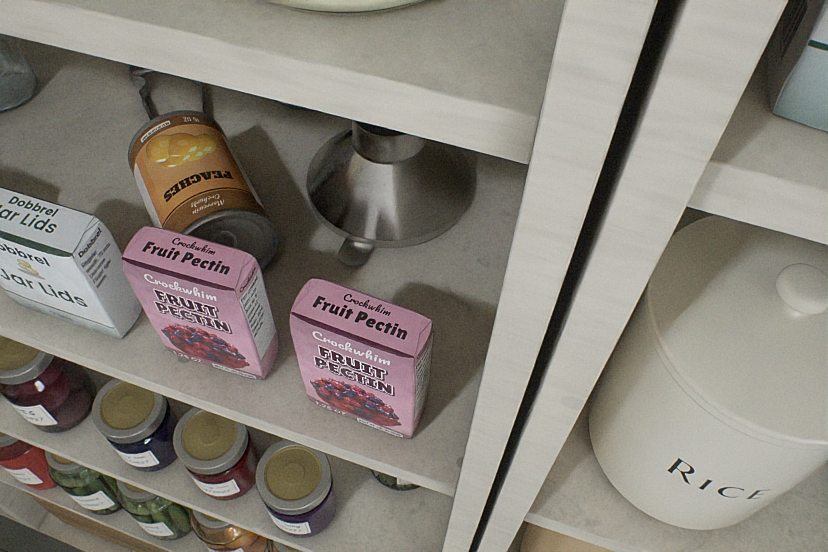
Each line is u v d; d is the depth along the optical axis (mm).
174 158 470
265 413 442
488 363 265
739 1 129
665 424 336
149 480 736
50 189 550
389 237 514
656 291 327
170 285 385
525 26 206
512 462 331
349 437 434
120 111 606
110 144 582
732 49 137
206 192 452
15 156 571
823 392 293
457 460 427
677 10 145
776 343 303
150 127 490
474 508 399
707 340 308
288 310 488
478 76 191
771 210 180
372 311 365
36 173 560
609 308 215
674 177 167
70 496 1018
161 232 393
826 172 173
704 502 362
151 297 405
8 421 770
